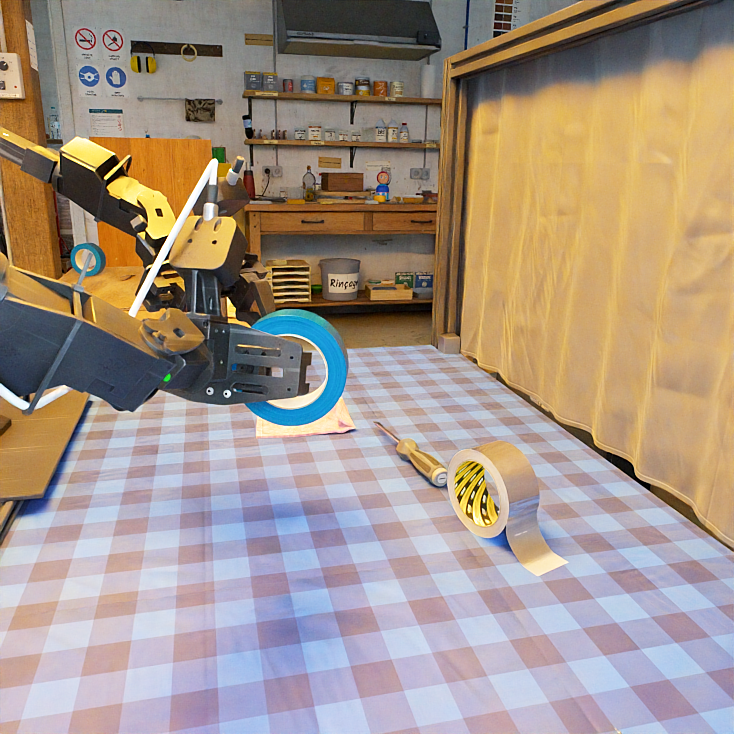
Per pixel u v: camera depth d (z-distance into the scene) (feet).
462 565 2.168
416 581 2.081
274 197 14.119
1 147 2.363
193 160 8.989
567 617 1.925
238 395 1.697
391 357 4.510
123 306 6.224
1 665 1.707
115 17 13.837
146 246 2.284
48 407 3.254
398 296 15.187
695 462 2.534
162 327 1.416
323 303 14.661
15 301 1.150
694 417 2.517
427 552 2.238
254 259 2.481
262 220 13.649
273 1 14.368
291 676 1.687
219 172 13.730
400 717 1.567
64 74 13.883
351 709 1.587
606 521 2.454
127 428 3.237
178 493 2.609
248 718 1.557
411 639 1.825
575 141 3.193
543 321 3.590
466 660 1.751
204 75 14.533
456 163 4.384
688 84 2.453
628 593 2.039
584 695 1.641
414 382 3.997
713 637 1.853
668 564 2.193
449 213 4.459
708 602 2.003
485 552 2.244
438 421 3.391
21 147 2.353
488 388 3.910
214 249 1.597
